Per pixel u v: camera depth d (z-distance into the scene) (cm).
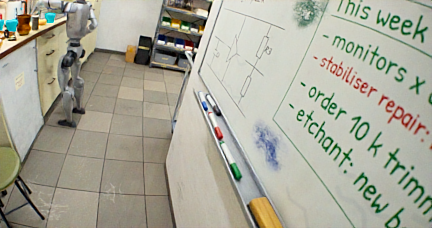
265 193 45.5
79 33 130.9
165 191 145.7
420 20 16.1
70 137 155.1
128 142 177.0
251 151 54.8
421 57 16.8
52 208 98.5
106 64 303.4
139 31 343.6
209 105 79.2
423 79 16.7
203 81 96.4
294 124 41.1
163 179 155.1
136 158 164.3
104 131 177.8
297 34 42.0
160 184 149.9
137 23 334.1
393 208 18.4
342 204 26.8
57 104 183.5
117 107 216.4
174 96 280.4
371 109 24.8
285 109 44.3
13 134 97.0
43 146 134.5
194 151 101.1
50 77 152.6
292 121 41.7
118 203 122.9
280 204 40.8
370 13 24.4
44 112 148.6
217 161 75.7
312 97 37.1
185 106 126.3
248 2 64.5
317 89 36.0
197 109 104.4
